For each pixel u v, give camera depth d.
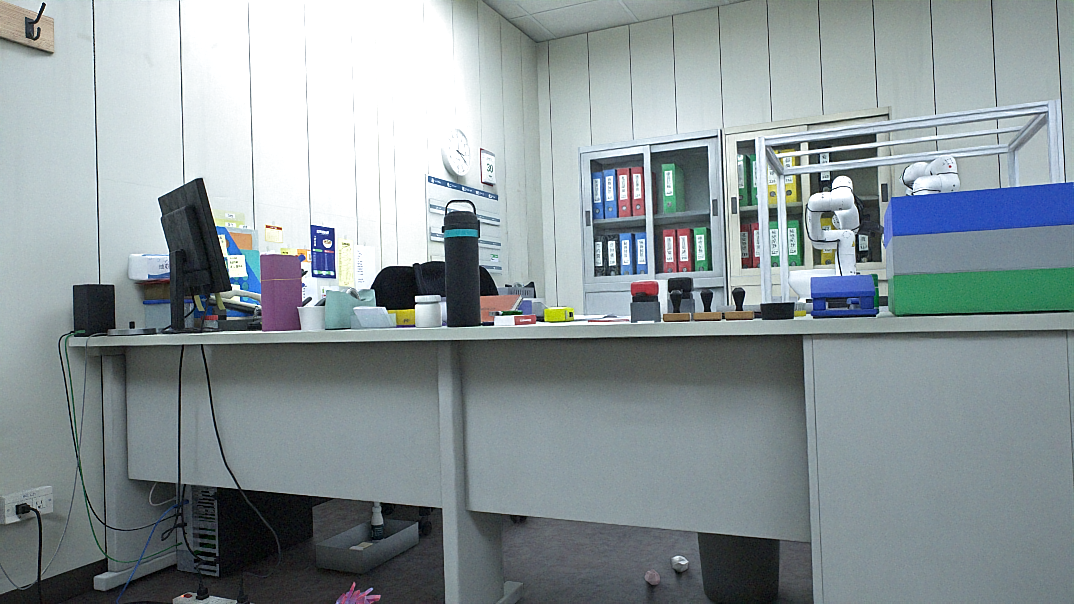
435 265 3.075
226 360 1.968
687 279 1.469
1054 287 1.118
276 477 1.894
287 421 1.879
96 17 2.178
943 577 1.174
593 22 4.861
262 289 1.924
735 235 4.191
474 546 1.693
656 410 1.479
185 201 2.003
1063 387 1.109
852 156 4.334
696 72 4.732
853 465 1.229
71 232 2.083
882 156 3.895
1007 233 1.144
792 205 4.111
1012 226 1.142
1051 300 1.120
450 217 1.617
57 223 2.048
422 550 2.346
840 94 4.375
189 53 2.478
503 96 4.680
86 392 2.105
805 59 4.457
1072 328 1.094
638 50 4.892
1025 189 1.135
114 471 2.096
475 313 1.622
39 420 1.982
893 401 1.204
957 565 1.166
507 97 4.734
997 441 1.144
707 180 4.687
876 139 4.281
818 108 4.426
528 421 1.597
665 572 2.079
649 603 1.866
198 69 2.509
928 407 1.183
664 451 1.472
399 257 3.557
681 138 4.317
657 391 1.479
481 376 1.646
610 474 1.519
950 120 2.825
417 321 1.683
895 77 4.254
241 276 2.528
